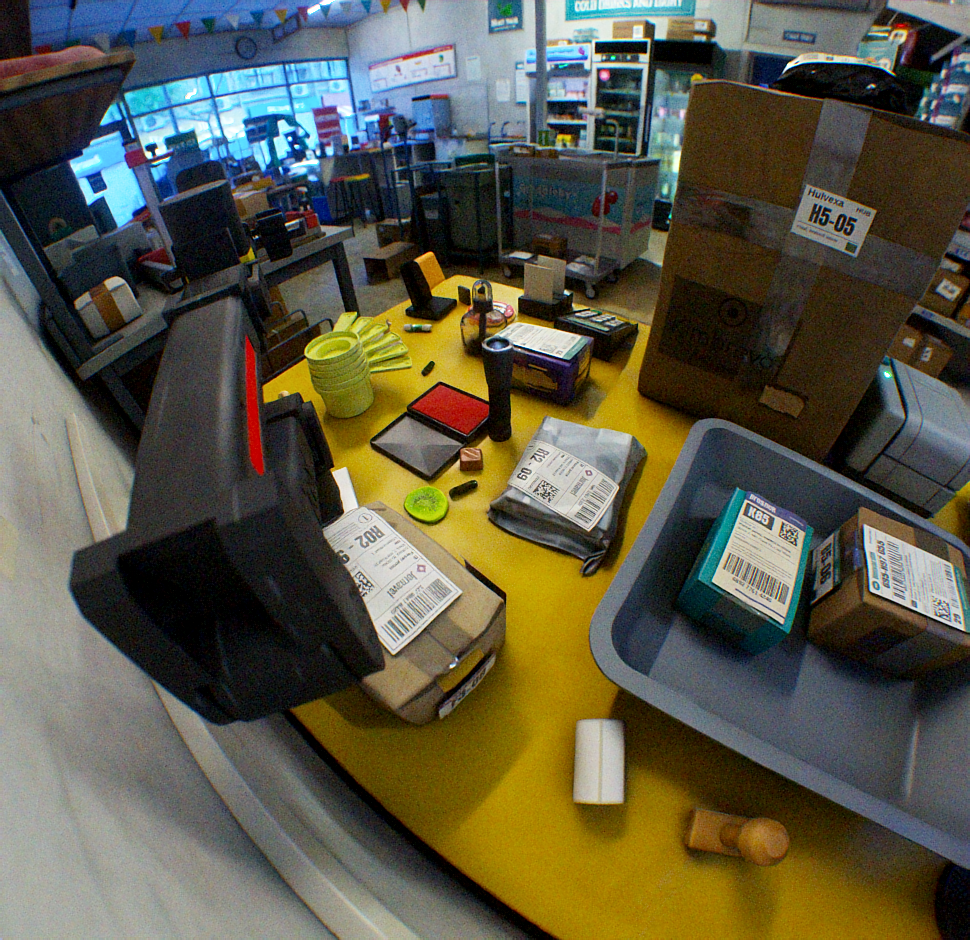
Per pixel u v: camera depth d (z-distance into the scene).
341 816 0.215
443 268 2.932
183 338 0.193
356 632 0.146
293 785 0.207
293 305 2.706
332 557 0.166
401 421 0.538
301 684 0.142
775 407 0.418
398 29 3.973
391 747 0.273
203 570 0.125
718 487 0.420
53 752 0.073
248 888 0.091
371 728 0.284
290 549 0.115
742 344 0.399
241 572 0.111
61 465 0.266
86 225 2.083
